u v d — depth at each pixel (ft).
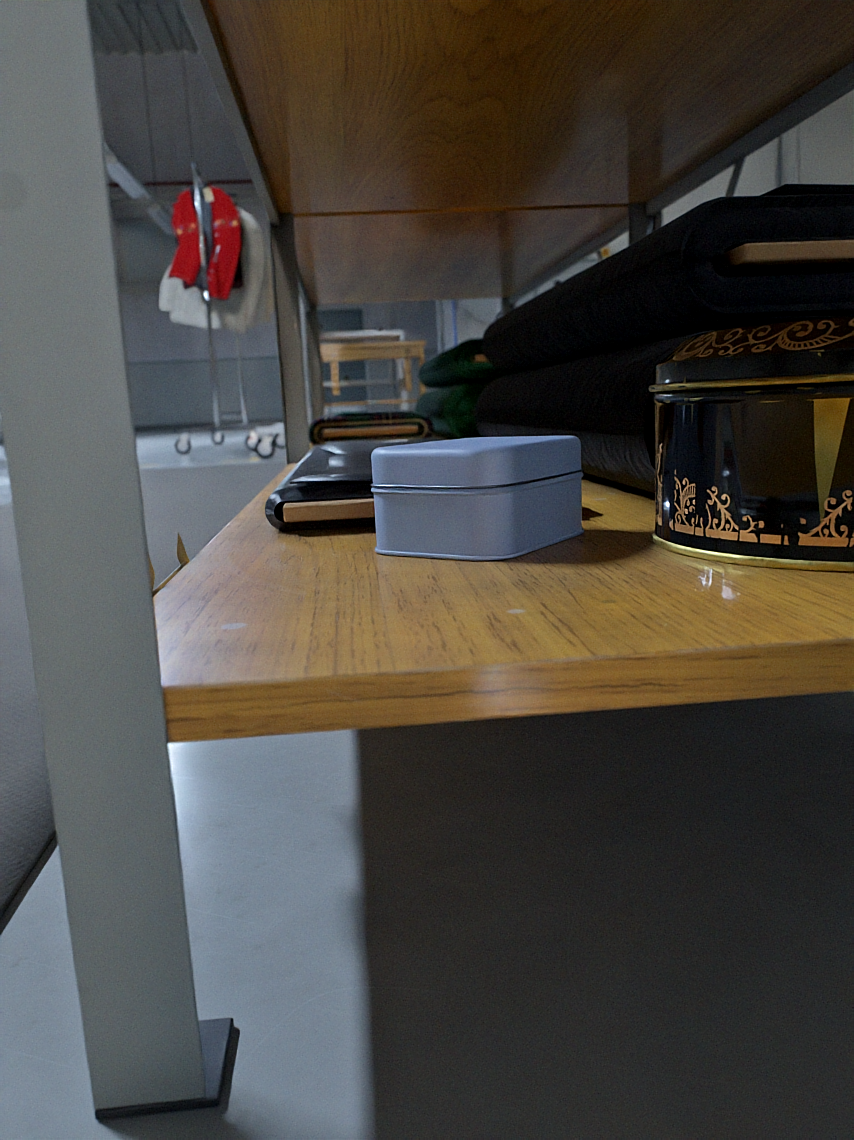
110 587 0.820
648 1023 1.023
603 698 0.894
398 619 1.077
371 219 4.463
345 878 1.371
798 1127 0.869
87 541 0.811
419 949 1.183
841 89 2.666
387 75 2.538
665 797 1.595
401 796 1.651
